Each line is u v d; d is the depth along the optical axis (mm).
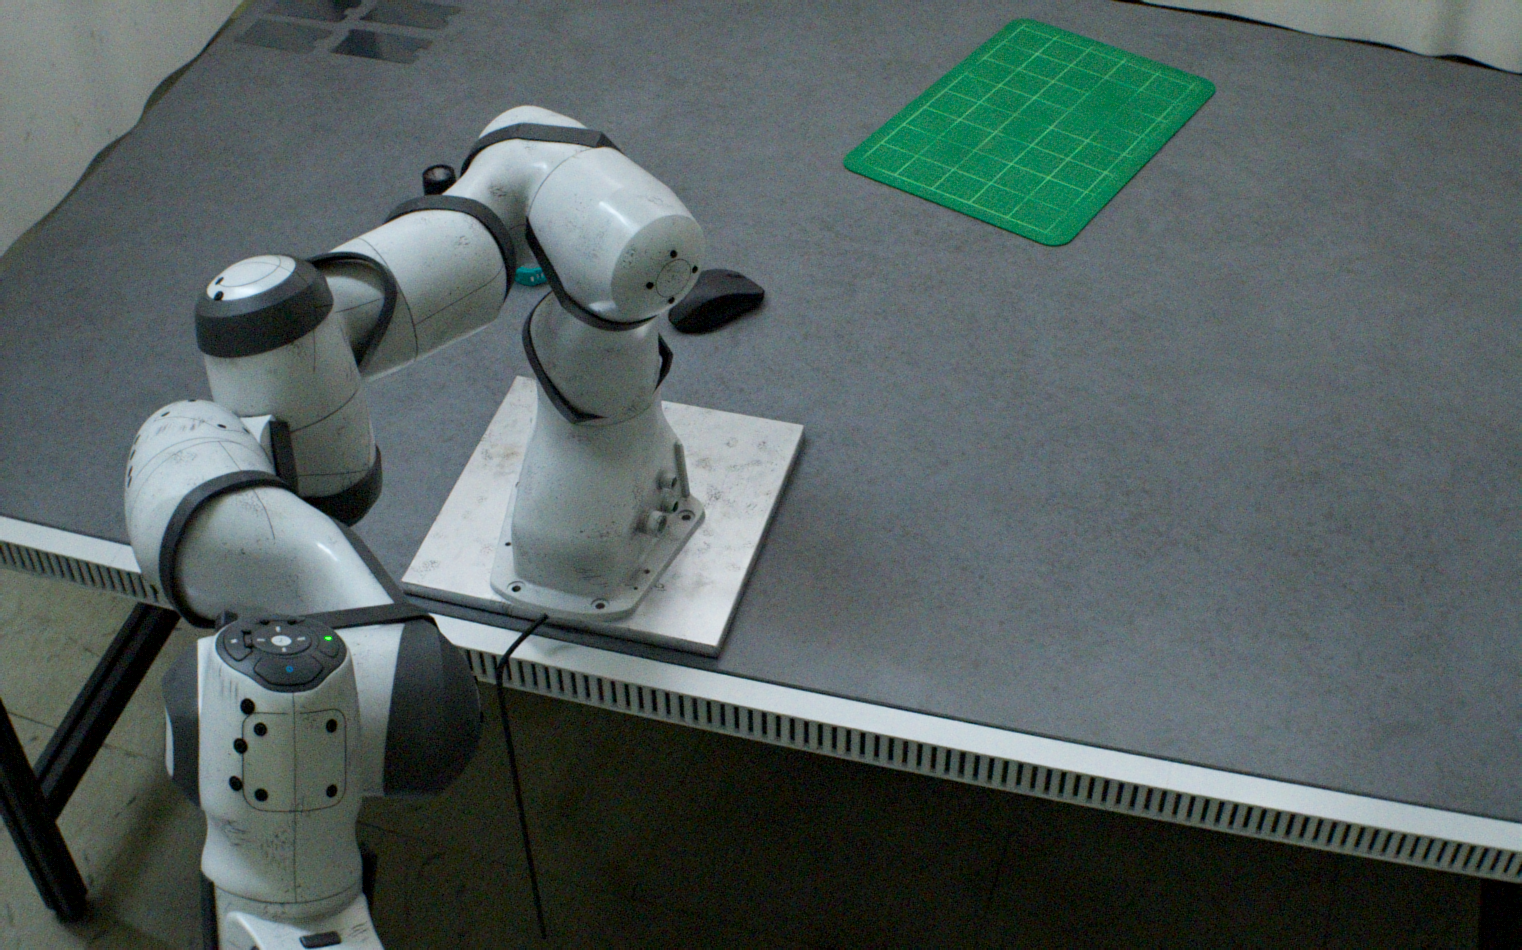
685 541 1782
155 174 2284
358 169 2275
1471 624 1720
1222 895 2496
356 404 1389
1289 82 2415
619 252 1501
